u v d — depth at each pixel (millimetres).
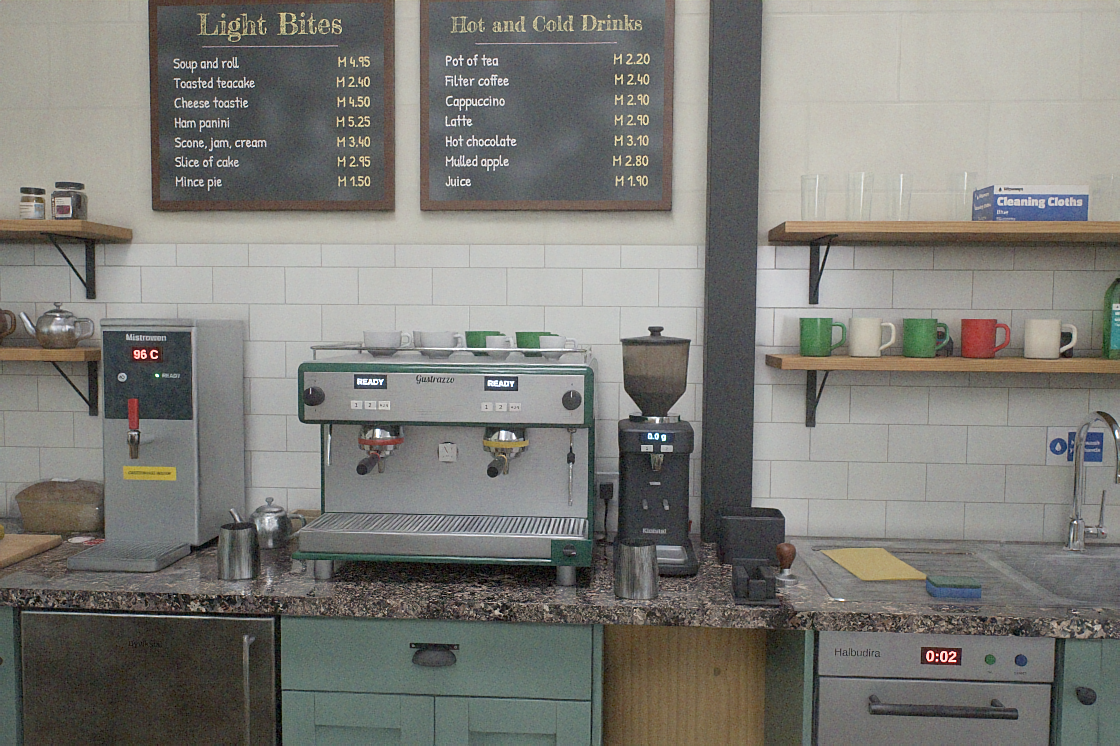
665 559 2035
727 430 2340
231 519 2398
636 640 2371
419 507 2132
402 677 1914
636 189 2395
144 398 2199
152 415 2200
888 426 2402
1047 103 2336
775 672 2211
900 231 2137
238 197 2465
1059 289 2353
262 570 2067
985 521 2401
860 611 1812
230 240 2497
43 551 2211
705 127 2396
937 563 2189
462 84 2408
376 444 2013
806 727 1886
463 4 2395
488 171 2417
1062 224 2112
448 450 2110
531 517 2106
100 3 2481
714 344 2329
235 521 2282
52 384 2545
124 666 1951
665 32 2366
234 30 2439
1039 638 1840
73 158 2512
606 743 2393
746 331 2322
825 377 2241
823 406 2410
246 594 1889
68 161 2513
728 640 2355
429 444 2121
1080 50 2323
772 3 2366
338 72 2427
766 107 2383
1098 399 2363
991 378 2378
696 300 2415
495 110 2406
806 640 1875
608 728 2390
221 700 1941
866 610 1818
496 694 1903
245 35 2438
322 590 1921
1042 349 2204
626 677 2379
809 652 1876
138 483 2217
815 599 1887
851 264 2384
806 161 2384
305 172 2449
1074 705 1827
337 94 2431
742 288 2316
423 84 2415
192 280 2501
